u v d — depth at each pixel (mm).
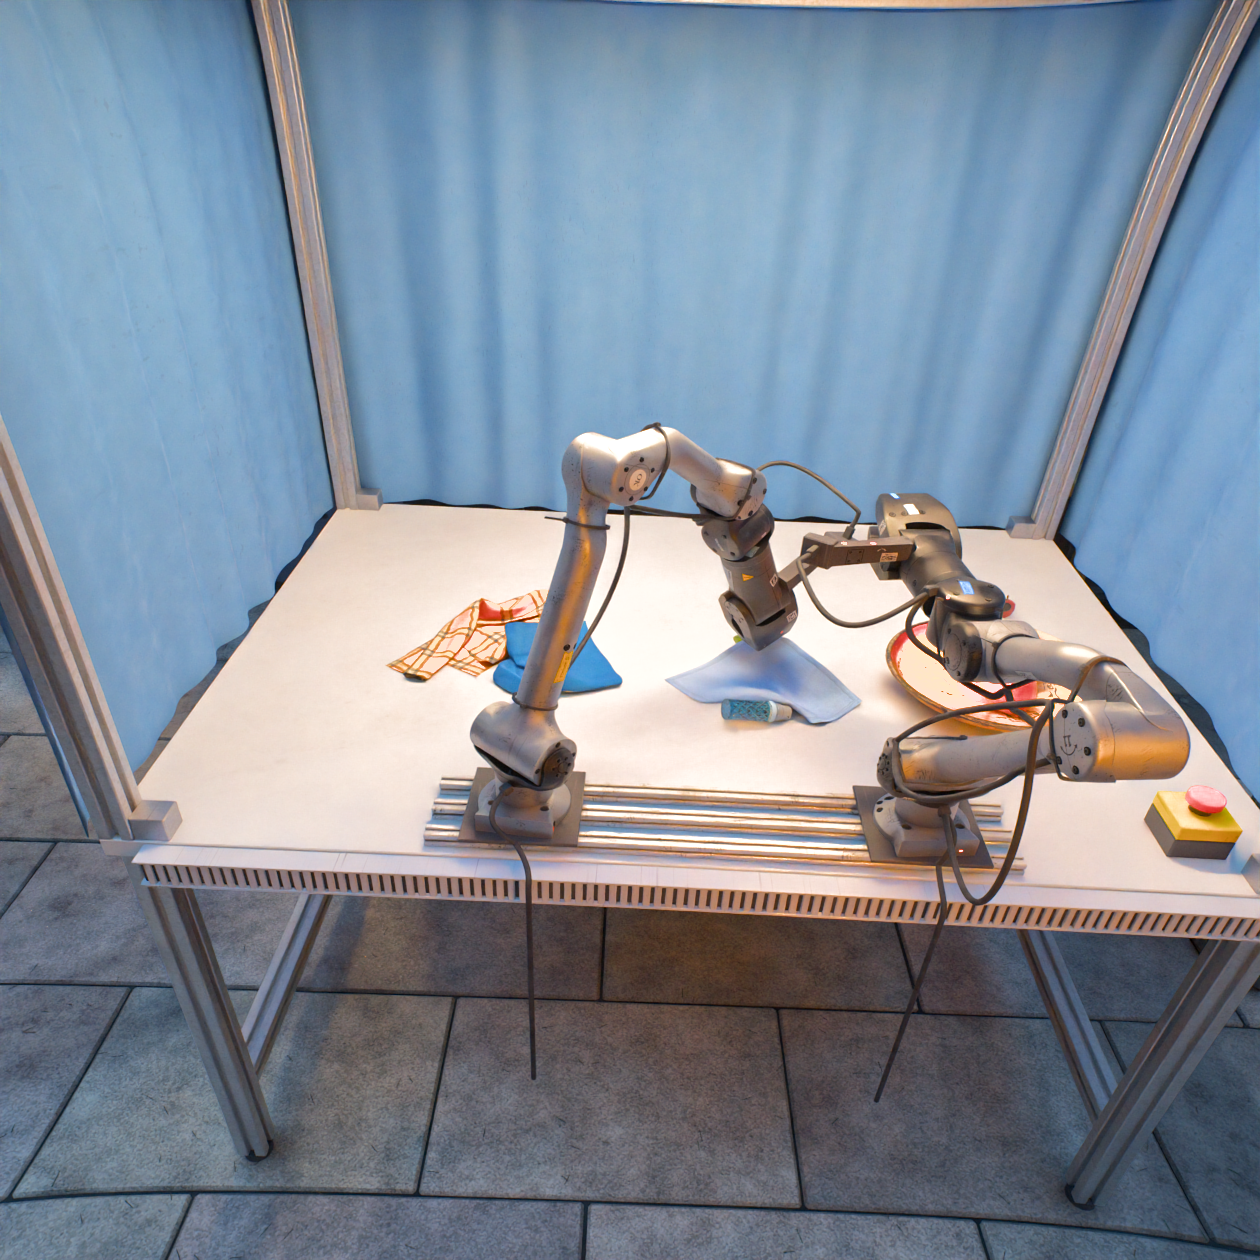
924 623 1503
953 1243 1517
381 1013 1828
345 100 1530
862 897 1086
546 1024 1819
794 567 1295
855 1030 1831
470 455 1885
